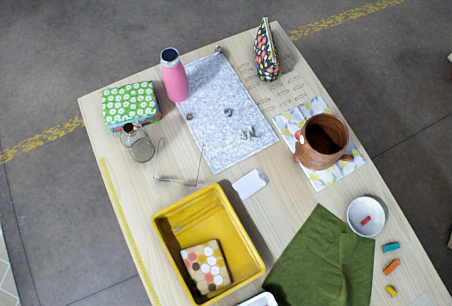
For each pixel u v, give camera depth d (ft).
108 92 3.436
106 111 3.353
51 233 5.615
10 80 6.838
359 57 7.124
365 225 3.149
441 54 7.241
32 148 6.230
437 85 6.900
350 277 2.963
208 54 3.906
